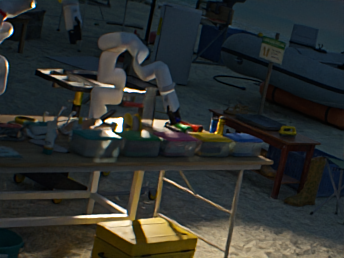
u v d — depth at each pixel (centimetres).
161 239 510.9
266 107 1127.5
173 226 536.9
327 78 1035.4
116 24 1540.7
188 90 1114.1
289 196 757.8
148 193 657.4
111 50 518.7
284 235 654.3
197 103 1048.6
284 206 725.8
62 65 1078.1
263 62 1018.9
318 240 661.7
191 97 1075.2
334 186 717.7
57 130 474.1
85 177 675.9
